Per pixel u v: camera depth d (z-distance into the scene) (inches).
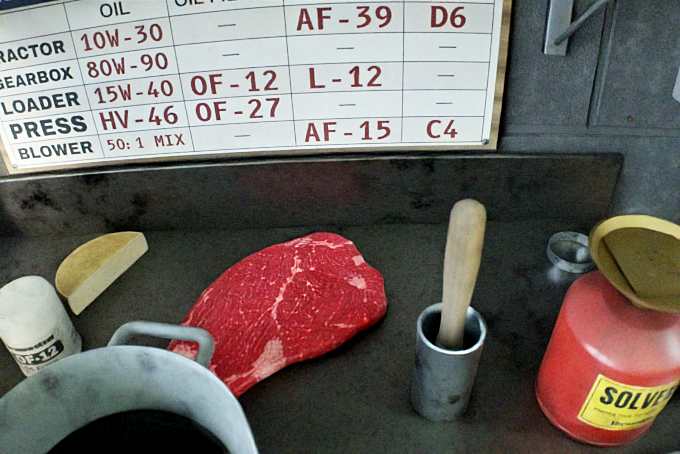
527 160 23.80
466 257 12.96
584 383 14.32
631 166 24.91
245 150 23.90
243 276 22.30
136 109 22.44
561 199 25.17
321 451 16.01
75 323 20.93
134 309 21.64
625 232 14.63
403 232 25.57
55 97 21.84
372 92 22.18
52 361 17.93
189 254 24.72
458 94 22.20
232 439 14.54
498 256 23.77
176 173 24.16
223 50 20.88
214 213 25.64
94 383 15.54
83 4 19.24
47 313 17.29
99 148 23.62
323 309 20.42
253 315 20.31
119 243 23.78
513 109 23.11
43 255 25.02
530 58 21.53
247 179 24.43
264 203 25.29
